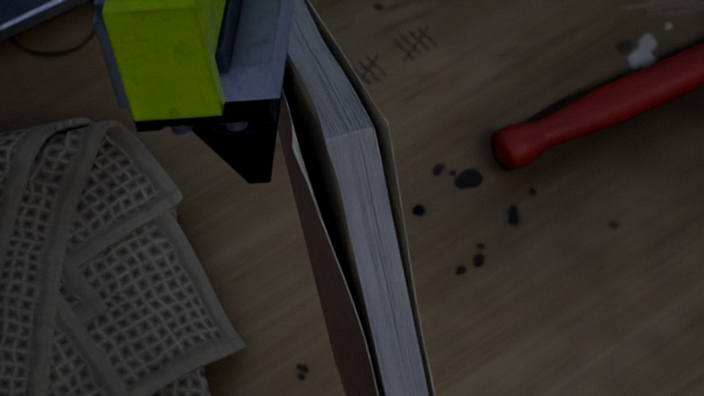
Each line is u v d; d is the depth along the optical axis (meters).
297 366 0.799
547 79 0.880
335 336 0.618
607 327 0.816
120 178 0.805
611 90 0.853
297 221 0.835
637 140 0.865
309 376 0.797
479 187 0.848
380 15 0.894
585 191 0.850
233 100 0.455
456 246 0.832
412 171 0.851
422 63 0.881
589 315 0.818
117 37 0.420
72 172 0.786
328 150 0.476
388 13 0.895
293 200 0.840
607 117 0.850
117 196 0.802
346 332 0.570
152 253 0.794
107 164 0.807
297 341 0.805
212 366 0.797
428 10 0.897
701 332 0.817
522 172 0.854
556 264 0.830
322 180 0.522
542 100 0.874
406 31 0.890
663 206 0.848
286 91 0.538
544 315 0.817
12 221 0.779
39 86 0.864
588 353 0.809
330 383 0.796
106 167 0.807
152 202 0.803
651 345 0.813
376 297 0.509
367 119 0.478
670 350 0.812
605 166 0.857
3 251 0.771
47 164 0.784
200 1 0.418
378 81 0.875
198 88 0.428
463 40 0.889
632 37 0.894
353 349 0.564
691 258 0.835
